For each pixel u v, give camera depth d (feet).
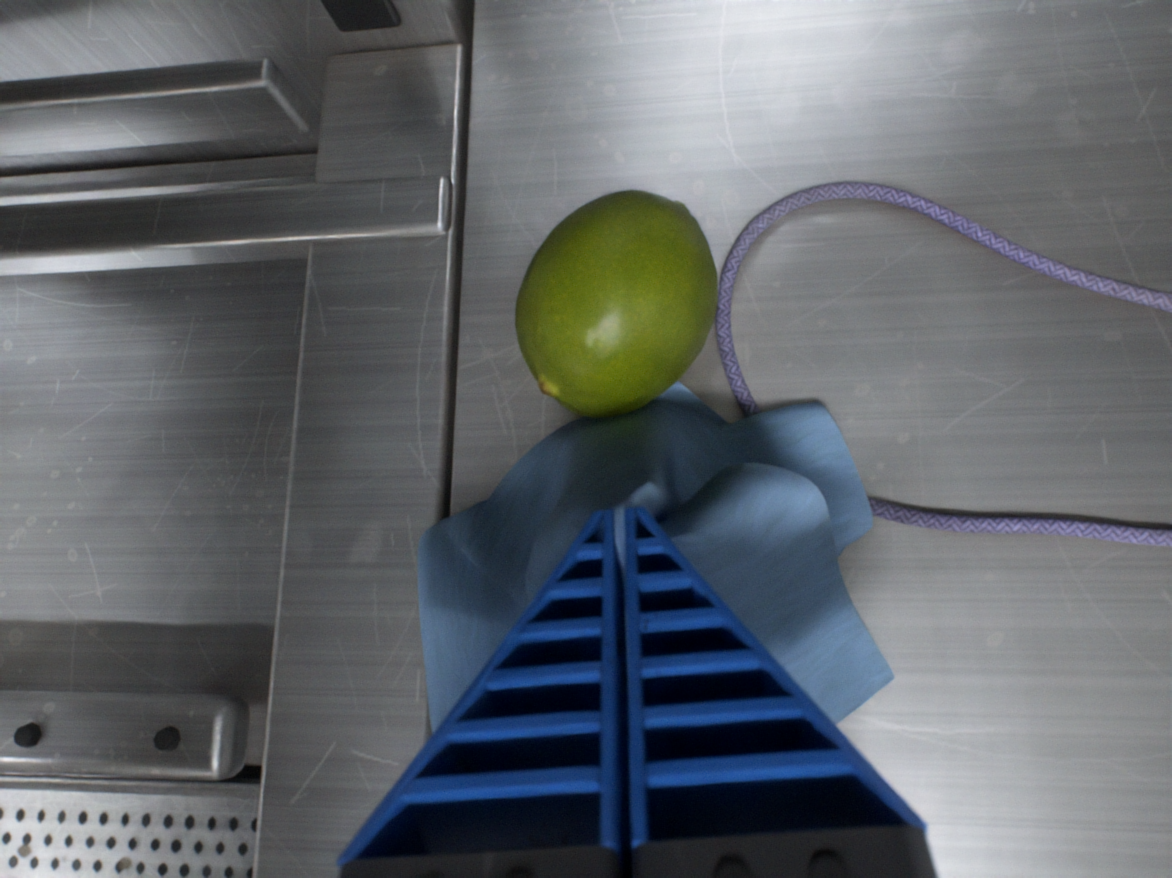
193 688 1.358
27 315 1.559
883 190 0.966
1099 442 0.889
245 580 1.385
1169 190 0.937
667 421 0.900
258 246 1.103
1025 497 0.887
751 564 0.705
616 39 1.079
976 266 0.949
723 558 0.663
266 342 1.477
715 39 1.059
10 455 1.499
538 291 0.816
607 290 0.784
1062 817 0.818
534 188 1.048
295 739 0.952
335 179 1.107
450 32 1.114
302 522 1.008
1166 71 0.967
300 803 0.936
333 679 0.961
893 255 0.965
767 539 0.691
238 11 1.080
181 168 1.408
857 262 0.969
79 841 1.352
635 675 0.472
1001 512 0.887
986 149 0.977
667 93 1.051
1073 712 0.836
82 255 1.135
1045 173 0.961
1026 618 0.861
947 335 0.936
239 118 1.090
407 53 1.135
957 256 0.954
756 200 1.003
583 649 0.518
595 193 1.035
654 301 0.792
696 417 0.943
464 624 0.937
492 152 1.068
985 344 0.928
